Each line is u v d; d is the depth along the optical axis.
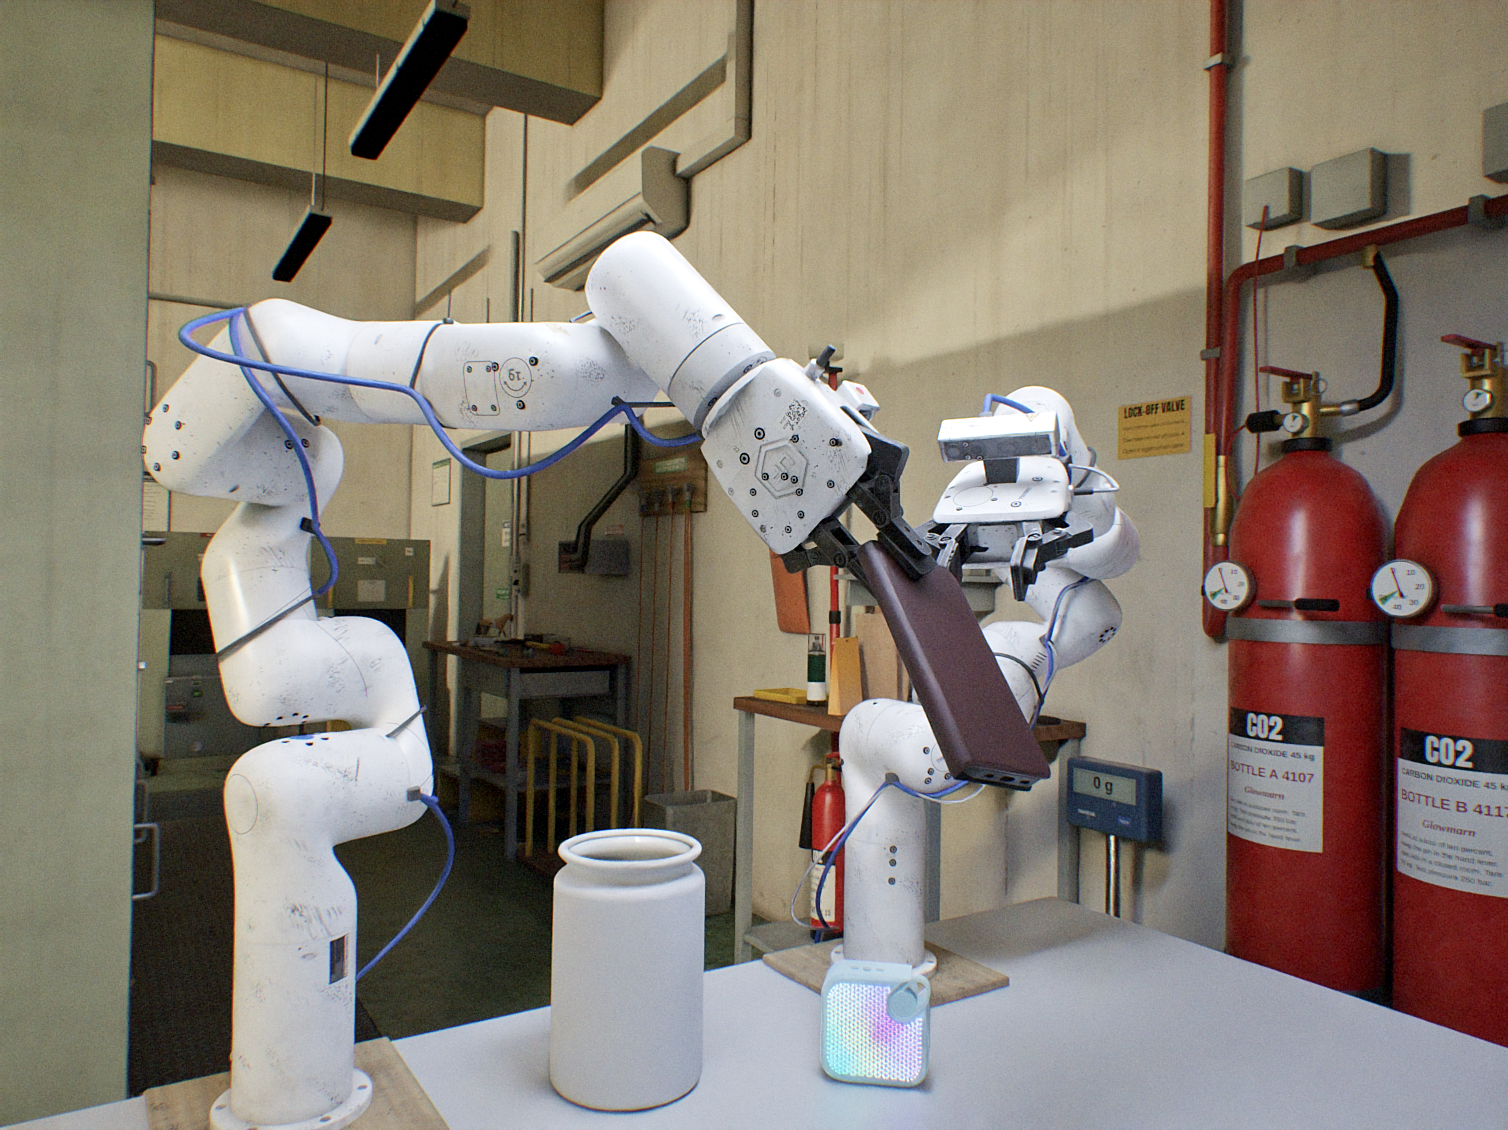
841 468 0.674
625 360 0.764
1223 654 2.329
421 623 7.227
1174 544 2.440
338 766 0.883
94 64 1.767
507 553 6.839
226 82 6.095
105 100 1.775
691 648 4.386
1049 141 2.791
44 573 1.725
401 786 0.927
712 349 0.701
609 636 5.080
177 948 3.465
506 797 4.584
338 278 8.026
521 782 4.682
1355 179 2.048
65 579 1.741
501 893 4.117
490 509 7.152
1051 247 2.776
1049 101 2.794
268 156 6.212
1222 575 1.972
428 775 0.953
